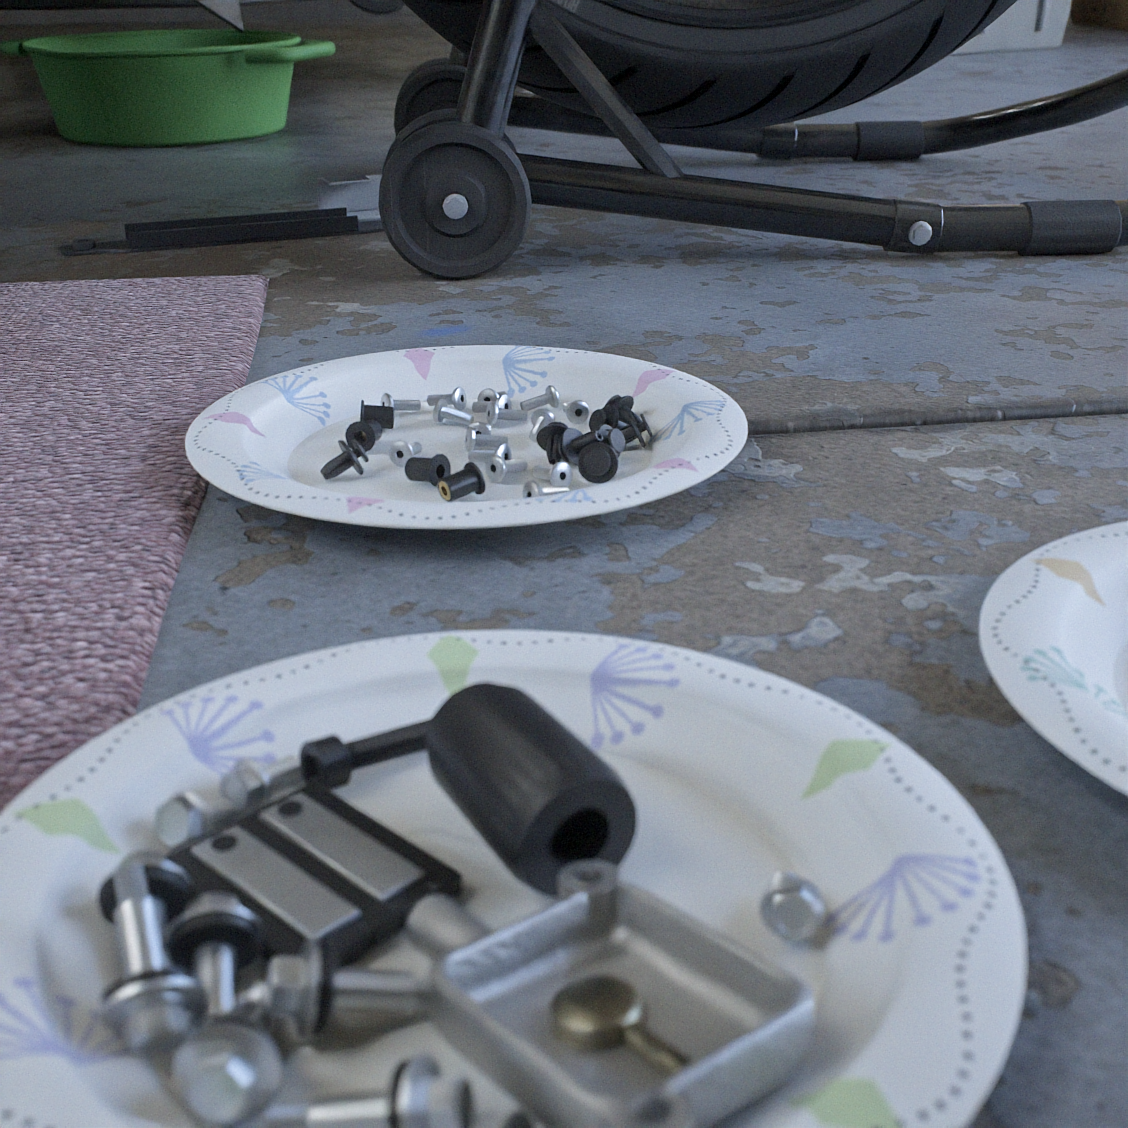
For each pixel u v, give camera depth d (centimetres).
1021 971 27.1
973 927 28.0
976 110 159.9
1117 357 70.1
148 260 92.1
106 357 69.7
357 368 63.8
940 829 31.0
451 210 83.4
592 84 85.3
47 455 56.9
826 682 40.6
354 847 31.8
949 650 42.3
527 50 96.0
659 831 33.9
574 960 28.7
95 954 29.0
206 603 45.6
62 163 129.8
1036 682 36.8
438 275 85.8
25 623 43.3
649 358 70.6
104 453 57.1
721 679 37.2
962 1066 24.7
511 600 45.6
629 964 28.6
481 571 47.7
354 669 38.0
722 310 79.2
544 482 54.9
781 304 80.3
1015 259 90.3
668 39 94.6
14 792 34.8
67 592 45.2
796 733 34.9
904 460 57.1
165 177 122.1
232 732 35.7
